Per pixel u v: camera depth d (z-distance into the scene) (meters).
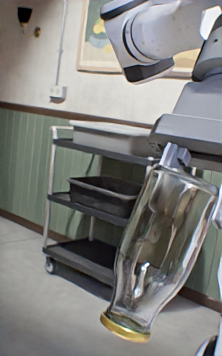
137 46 0.613
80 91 3.381
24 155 3.859
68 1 3.428
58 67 3.506
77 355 2.041
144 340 0.358
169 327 2.409
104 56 3.186
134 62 0.659
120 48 0.649
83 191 2.742
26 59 3.804
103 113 3.234
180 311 2.619
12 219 4.008
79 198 2.778
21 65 3.853
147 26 0.587
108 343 2.178
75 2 3.377
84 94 3.354
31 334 2.175
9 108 3.971
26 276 2.866
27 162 3.835
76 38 3.386
